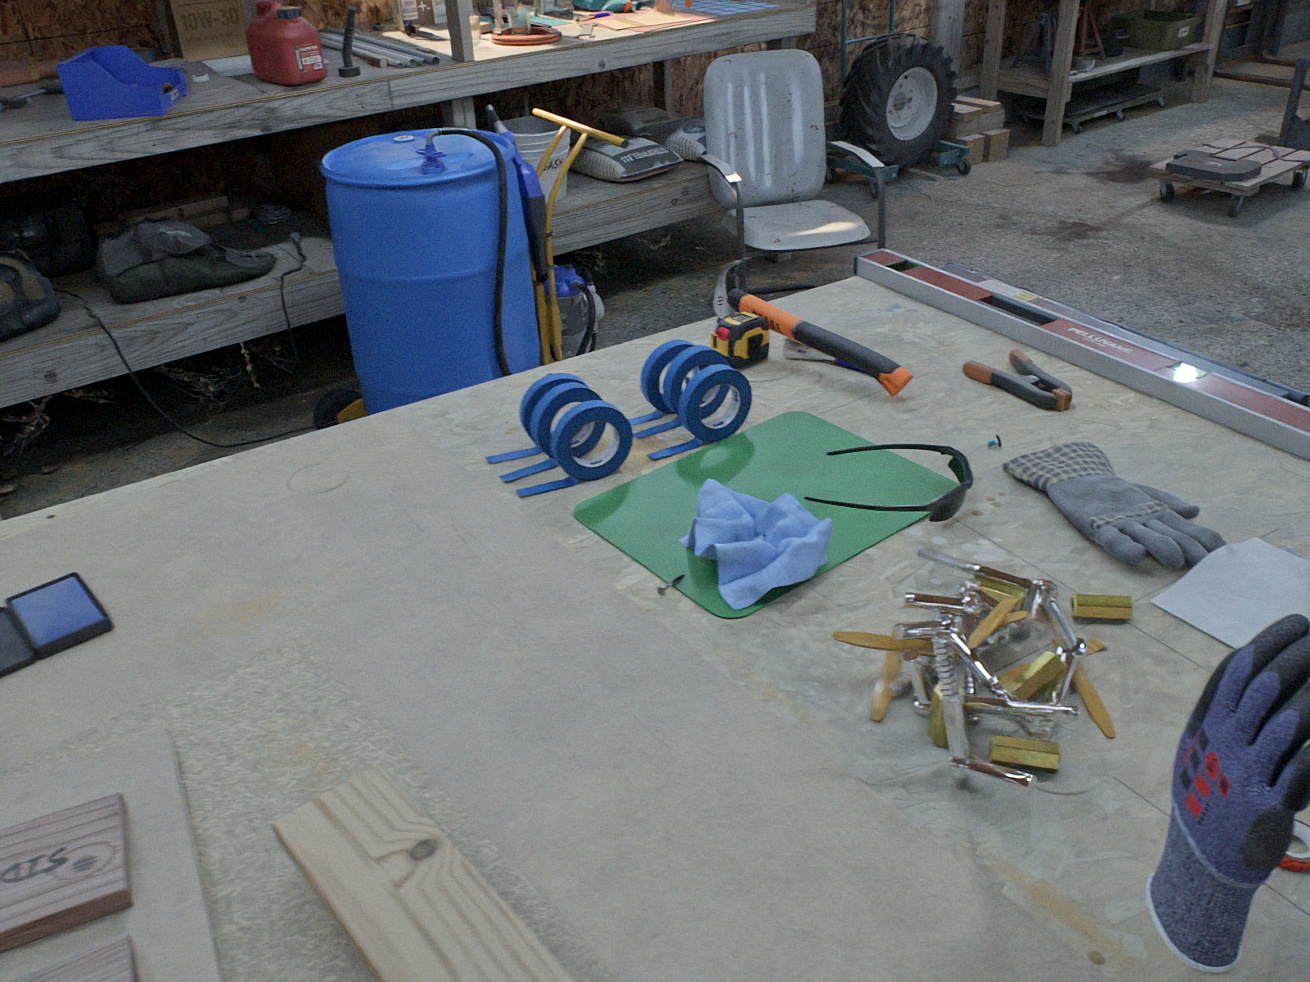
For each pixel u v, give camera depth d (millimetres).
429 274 2844
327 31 4049
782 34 4176
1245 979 747
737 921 789
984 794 895
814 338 1544
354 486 1333
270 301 3438
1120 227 4898
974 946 764
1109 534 1152
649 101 5194
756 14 4067
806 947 769
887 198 5399
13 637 1103
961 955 758
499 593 1136
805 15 4204
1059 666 968
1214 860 712
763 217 3904
